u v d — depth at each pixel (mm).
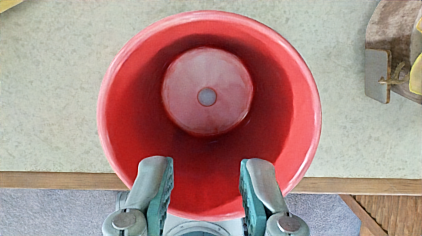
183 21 129
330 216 1319
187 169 191
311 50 229
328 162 256
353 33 227
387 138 251
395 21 176
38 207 1263
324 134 249
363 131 249
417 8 159
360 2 221
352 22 224
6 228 1286
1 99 232
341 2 220
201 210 161
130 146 164
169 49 185
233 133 231
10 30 218
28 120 238
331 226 1334
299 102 155
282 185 156
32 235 1300
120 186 256
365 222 968
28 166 248
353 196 1047
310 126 148
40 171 250
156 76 211
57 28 219
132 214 92
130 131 168
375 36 197
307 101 147
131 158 160
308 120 150
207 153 214
